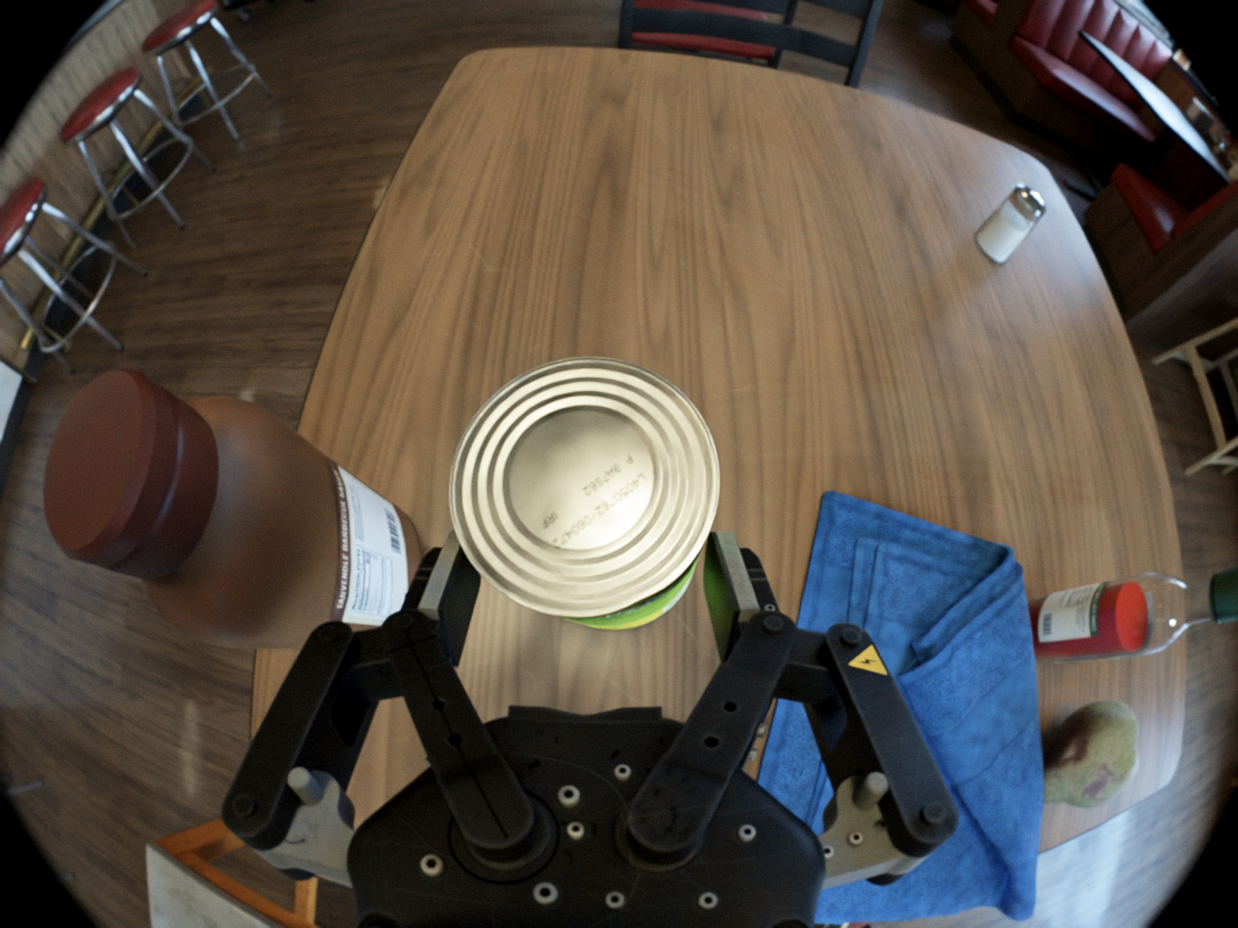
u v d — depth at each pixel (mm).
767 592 133
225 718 851
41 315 965
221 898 306
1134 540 292
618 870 66
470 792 70
